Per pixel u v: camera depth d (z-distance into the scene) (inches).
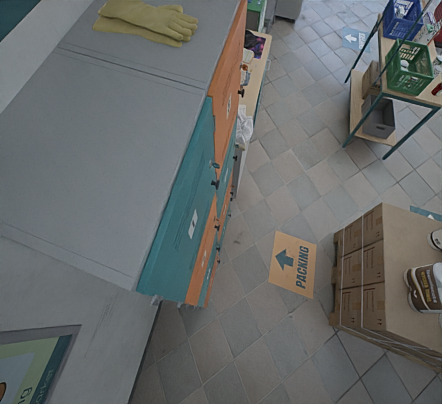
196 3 24.36
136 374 67.74
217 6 24.19
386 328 50.14
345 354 73.21
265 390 69.27
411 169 101.22
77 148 16.80
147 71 20.12
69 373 34.67
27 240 14.05
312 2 152.04
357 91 108.80
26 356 25.75
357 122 101.22
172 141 17.16
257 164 101.19
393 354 73.39
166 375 70.42
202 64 20.58
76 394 37.85
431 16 86.02
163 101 18.74
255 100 69.20
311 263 84.39
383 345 69.41
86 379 39.99
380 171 100.57
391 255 56.44
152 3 24.25
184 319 76.58
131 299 52.02
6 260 21.19
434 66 79.07
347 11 148.46
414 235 58.55
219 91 21.92
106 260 13.64
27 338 24.99
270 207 93.10
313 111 113.95
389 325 50.33
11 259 21.65
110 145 16.94
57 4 20.77
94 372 42.28
